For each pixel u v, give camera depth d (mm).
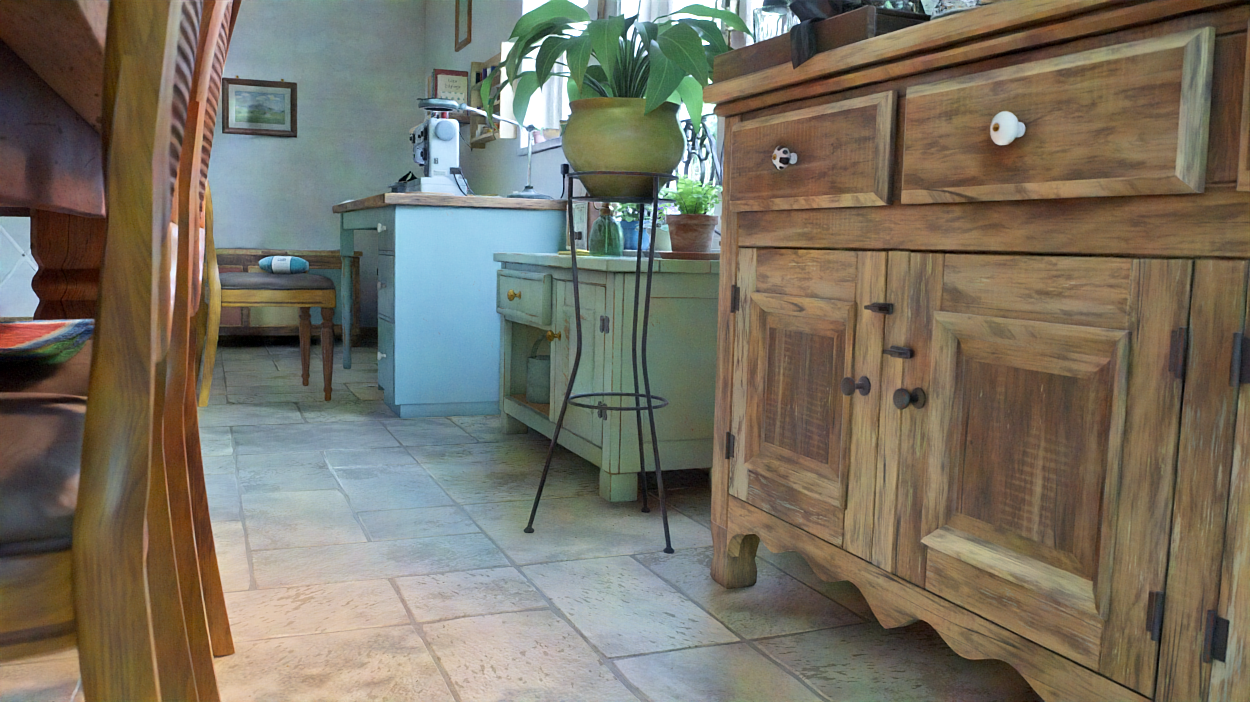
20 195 736
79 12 598
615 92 2041
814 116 1474
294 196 6047
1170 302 954
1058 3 1032
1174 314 950
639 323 2386
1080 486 1061
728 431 1773
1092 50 1019
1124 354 997
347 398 3889
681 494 2514
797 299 1550
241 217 5945
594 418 2484
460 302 3503
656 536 2142
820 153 1462
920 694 1397
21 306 5552
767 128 1598
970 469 1215
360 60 6107
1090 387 1048
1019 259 1135
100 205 1300
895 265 1342
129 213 575
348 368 4764
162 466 952
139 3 553
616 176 2005
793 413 1583
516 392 3289
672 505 2405
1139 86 956
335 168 6120
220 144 5858
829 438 1493
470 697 1355
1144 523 984
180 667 980
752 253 1691
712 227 2489
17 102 726
